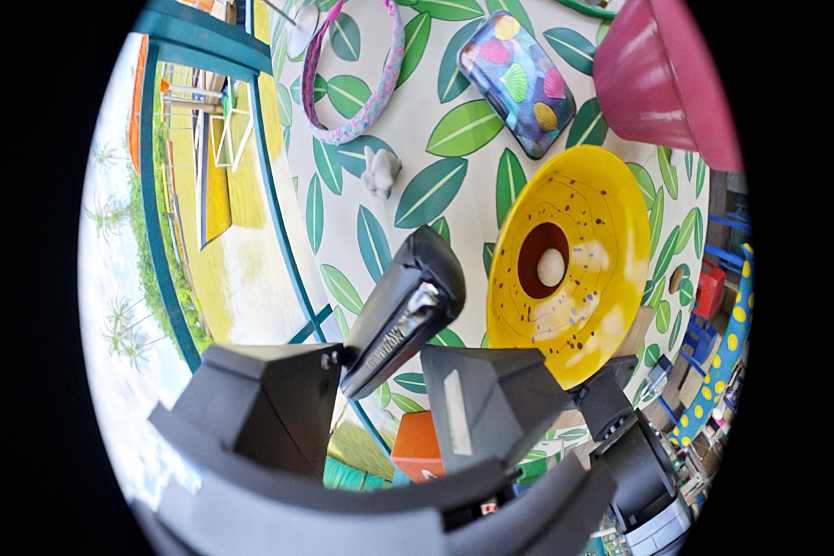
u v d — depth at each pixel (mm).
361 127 134
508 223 80
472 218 149
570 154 60
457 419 57
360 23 111
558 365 112
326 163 169
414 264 71
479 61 91
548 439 206
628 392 134
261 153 435
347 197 175
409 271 73
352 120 128
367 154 128
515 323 141
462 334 185
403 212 165
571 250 121
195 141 1592
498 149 125
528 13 73
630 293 68
